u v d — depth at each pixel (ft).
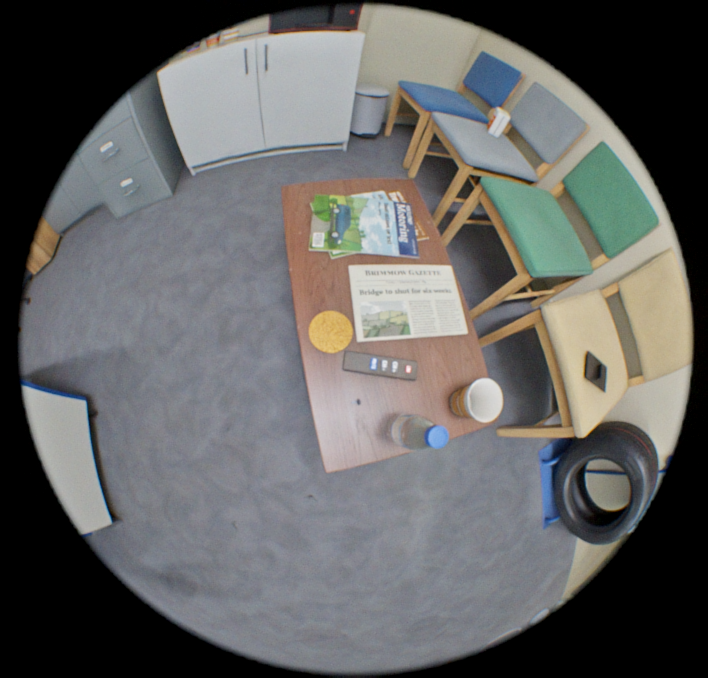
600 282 2.635
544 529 2.876
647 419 1.812
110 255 3.254
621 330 2.370
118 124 1.615
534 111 2.265
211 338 3.156
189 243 3.497
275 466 2.837
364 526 2.743
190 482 2.595
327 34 1.797
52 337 2.612
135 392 2.780
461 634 2.098
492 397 1.675
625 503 1.810
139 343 2.972
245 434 2.894
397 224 2.281
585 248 2.764
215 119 2.889
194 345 3.097
